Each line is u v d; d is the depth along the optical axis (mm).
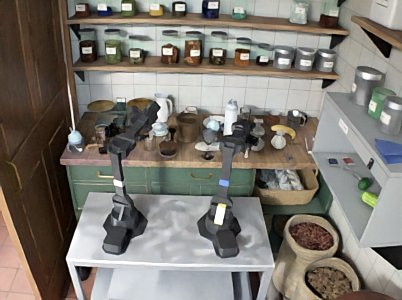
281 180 2310
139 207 1818
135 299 1797
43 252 1876
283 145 2076
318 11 2105
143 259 1532
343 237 2032
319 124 1725
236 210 1831
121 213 1615
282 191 2180
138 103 2250
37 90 1764
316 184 2252
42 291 1818
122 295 1813
